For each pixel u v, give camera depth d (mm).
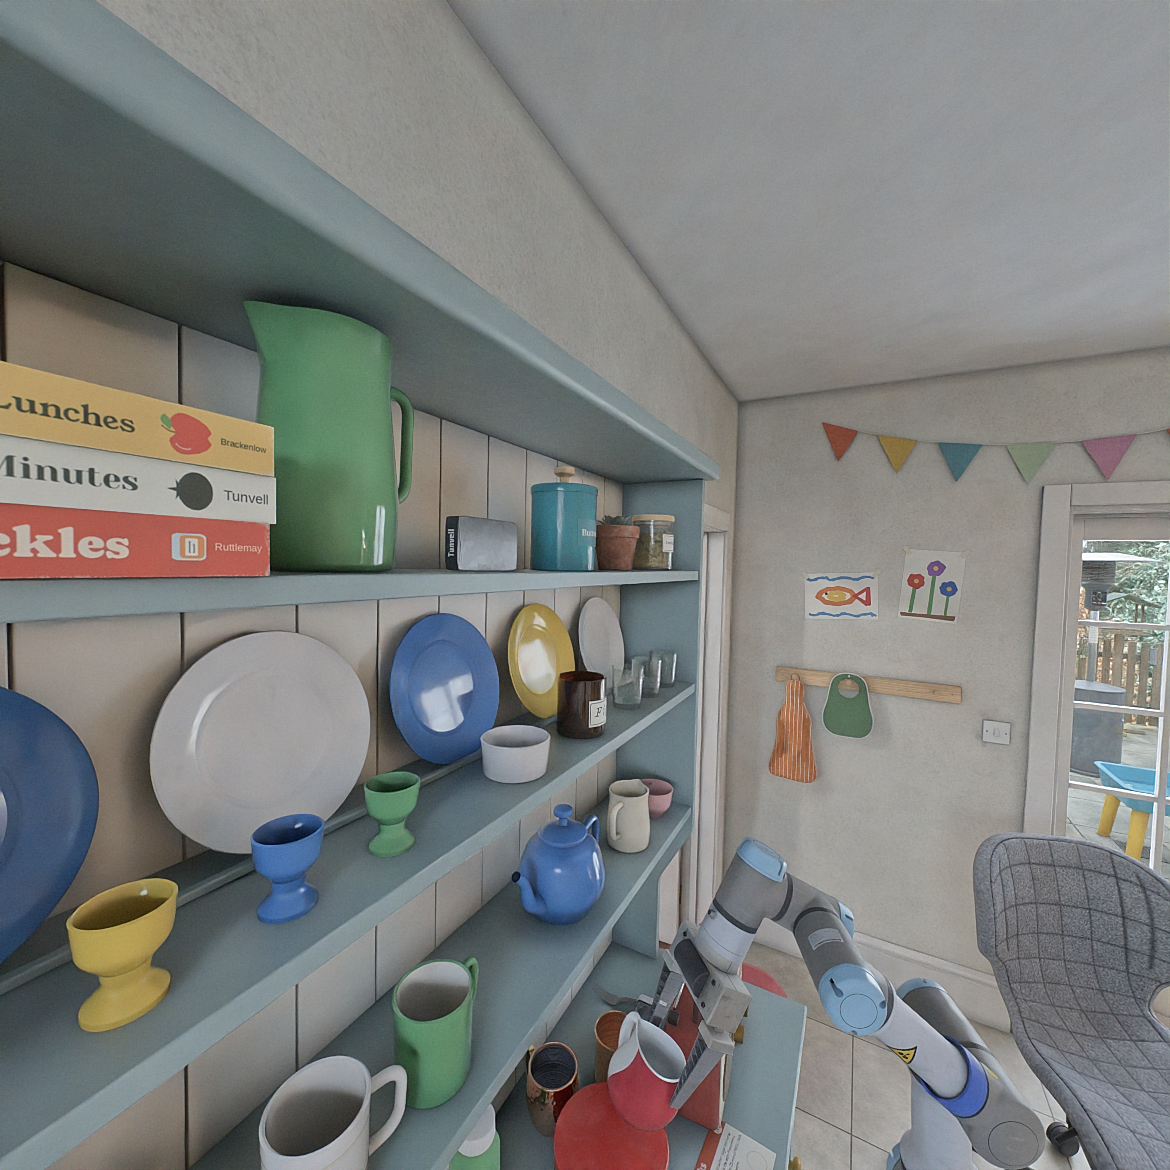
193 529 275
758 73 832
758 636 2482
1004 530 2021
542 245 971
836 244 1266
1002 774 2042
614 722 873
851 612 2285
